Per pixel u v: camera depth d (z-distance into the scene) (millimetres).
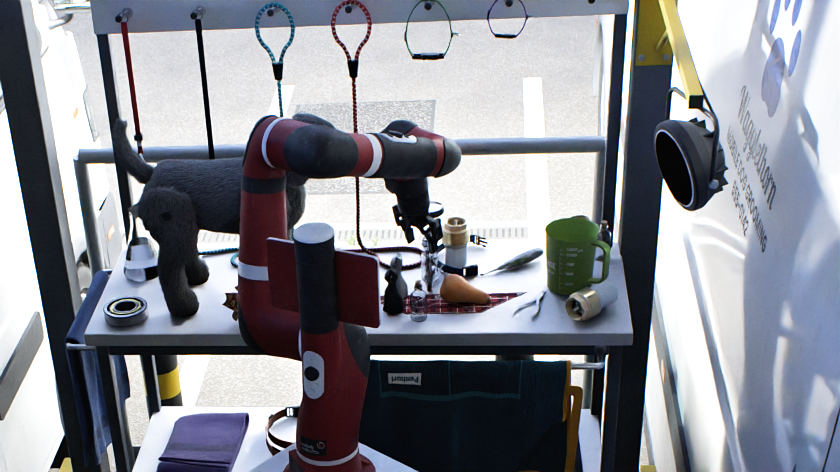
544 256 3670
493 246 3740
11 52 3567
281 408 4120
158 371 4460
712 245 3571
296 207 3435
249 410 4126
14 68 3590
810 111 2732
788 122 2886
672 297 4241
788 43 2958
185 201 3409
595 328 3359
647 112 3421
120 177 3767
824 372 2456
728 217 3336
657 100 3401
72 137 5274
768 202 2974
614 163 3551
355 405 3083
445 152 3129
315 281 2913
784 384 2697
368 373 3091
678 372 4087
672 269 4249
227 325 3522
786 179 2851
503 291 3540
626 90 5769
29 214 3818
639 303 3707
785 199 2842
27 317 4784
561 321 3398
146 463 3953
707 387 3543
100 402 3869
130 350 3585
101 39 3561
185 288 3549
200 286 3700
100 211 5627
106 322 3588
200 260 3687
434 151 3099
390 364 3400
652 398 4725
